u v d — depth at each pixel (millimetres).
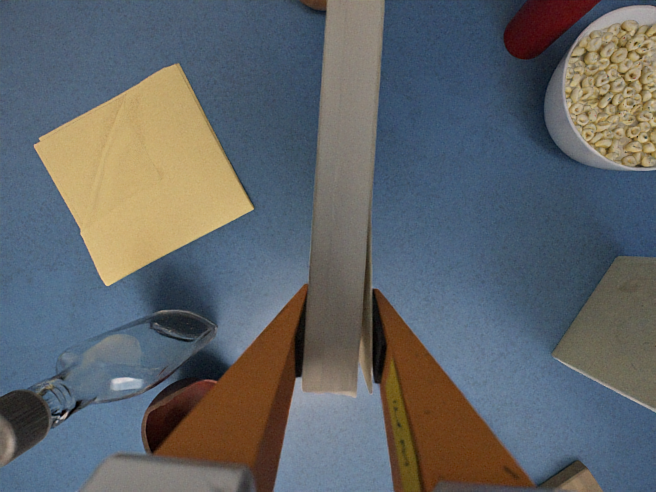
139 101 280
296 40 286
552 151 287
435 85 286
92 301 287
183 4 286
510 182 287
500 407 288
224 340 287
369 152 77
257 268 287
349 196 77
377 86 78
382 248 287
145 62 286
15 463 287
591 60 233
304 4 265
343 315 77
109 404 287
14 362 287
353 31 77
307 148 286
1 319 287
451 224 287
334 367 78
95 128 283
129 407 287
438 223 287
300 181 287
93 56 286
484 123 286
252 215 287
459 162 287
